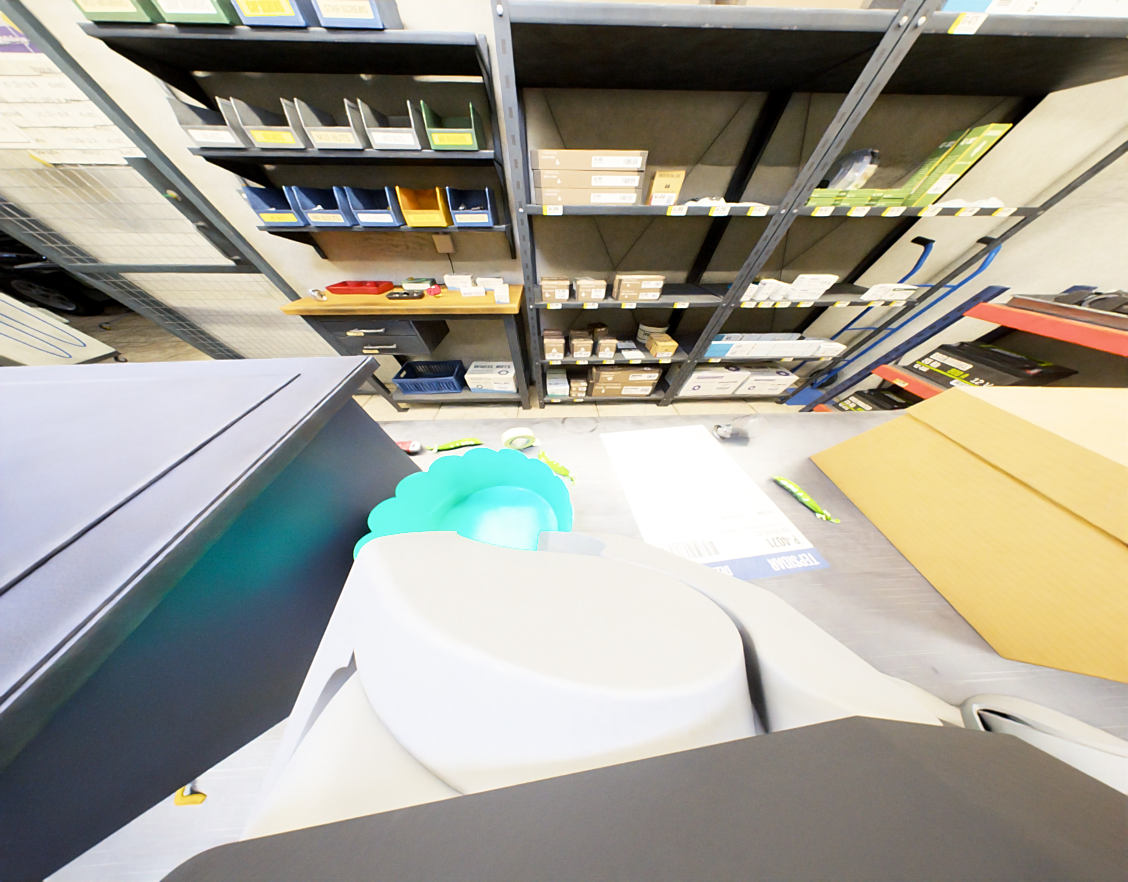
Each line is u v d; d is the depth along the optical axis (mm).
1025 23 538
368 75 772
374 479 240
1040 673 216
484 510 327
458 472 294
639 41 574
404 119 828
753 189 1039
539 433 445
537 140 900
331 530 188
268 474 128
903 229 1168
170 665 104
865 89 605
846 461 350
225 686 122
